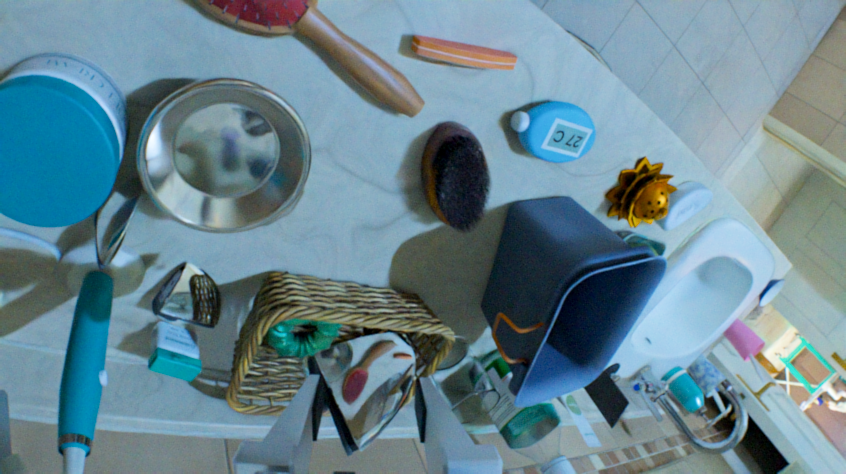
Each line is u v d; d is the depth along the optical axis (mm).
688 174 590
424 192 423
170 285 378
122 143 263
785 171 2533
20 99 198
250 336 376
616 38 1444
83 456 228
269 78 317
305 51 314
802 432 1298
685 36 1545
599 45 1438
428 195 420
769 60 1813
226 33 285
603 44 1441
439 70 364
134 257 348
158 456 385
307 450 171
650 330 1019
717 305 1026
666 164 557
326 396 213
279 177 332
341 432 196
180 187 307
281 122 303
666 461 908
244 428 452
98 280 322
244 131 305
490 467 139
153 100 291
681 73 1658
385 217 440
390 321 426
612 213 568
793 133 1942
